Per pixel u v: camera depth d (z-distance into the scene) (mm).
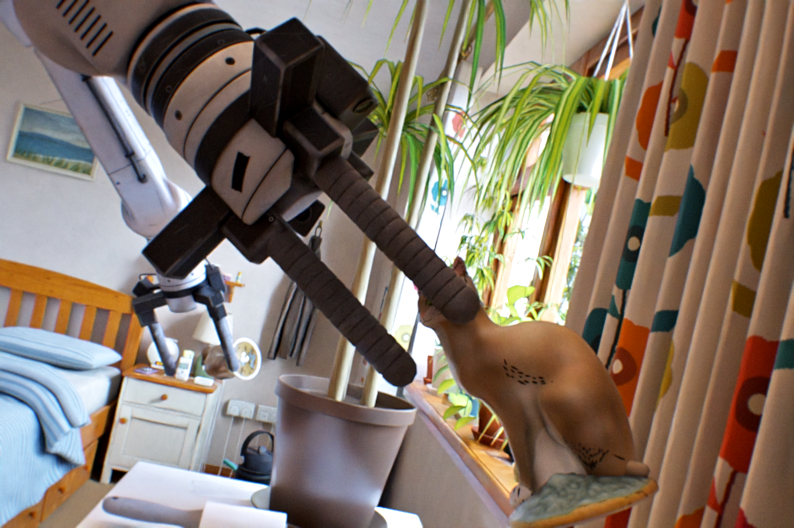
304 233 441
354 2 2955
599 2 1672
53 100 4256
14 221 4234
